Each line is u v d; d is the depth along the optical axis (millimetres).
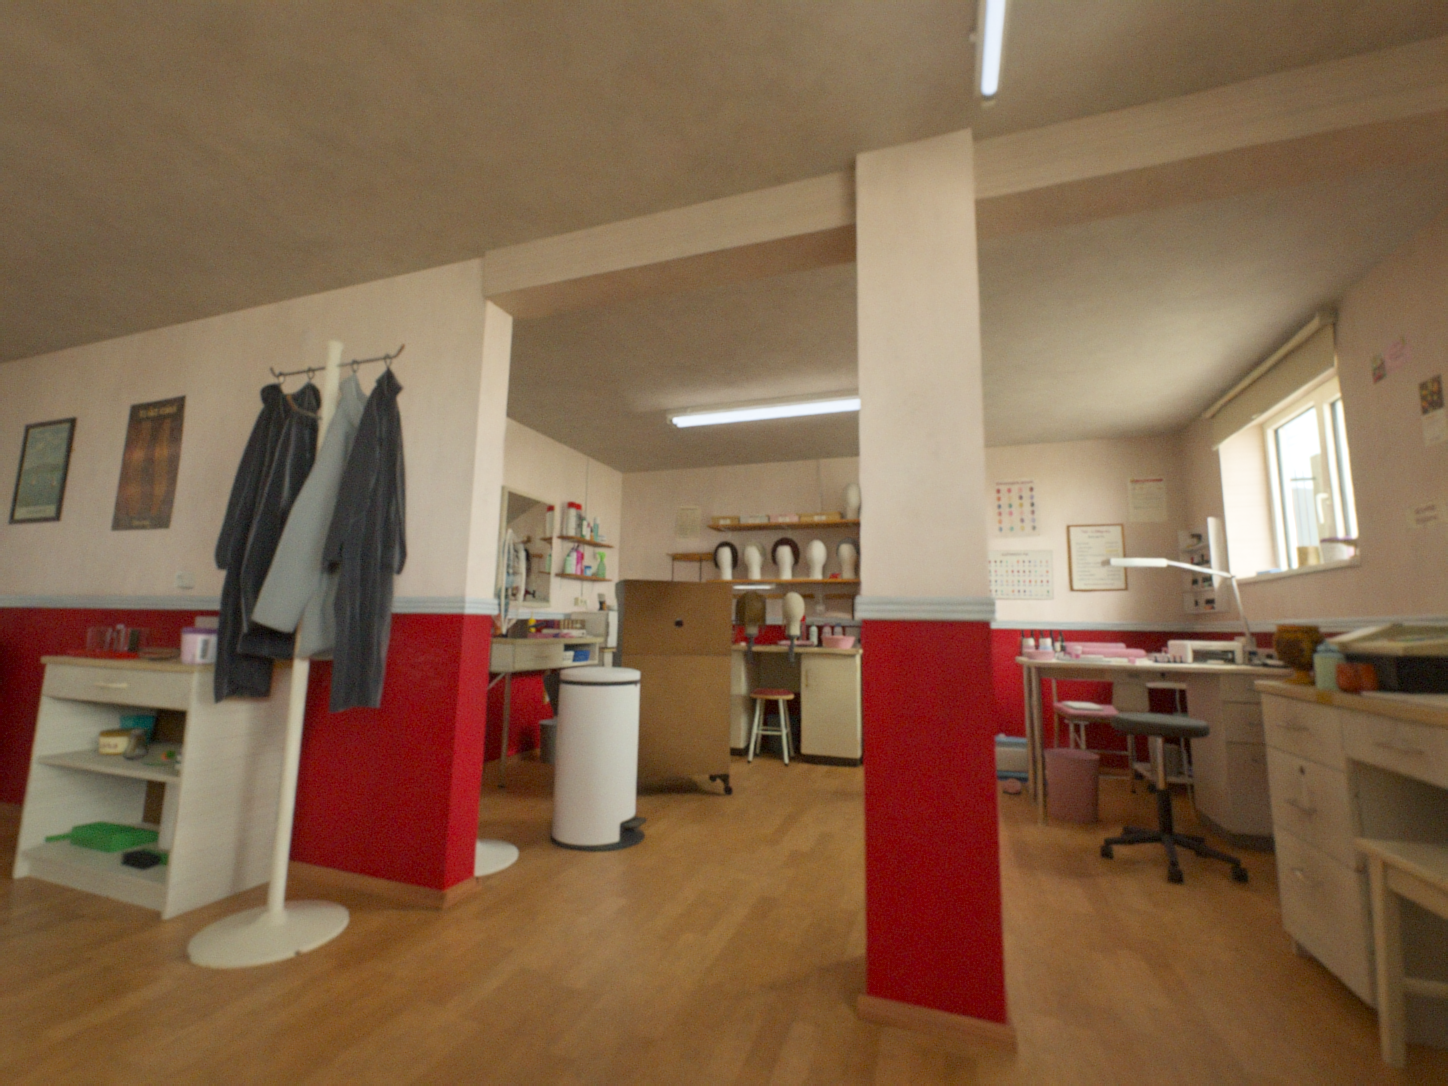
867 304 1703
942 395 1604
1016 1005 1527
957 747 1482
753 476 5141
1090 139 1613
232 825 2055
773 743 4510
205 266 2404
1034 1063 1322
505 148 1775
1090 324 2719
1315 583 2685
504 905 2011
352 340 2483
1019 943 1831
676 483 5370
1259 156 1522
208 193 1989
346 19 1403
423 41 1452
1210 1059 1346
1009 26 1389
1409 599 2143
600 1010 1475
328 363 2024
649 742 3263
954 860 1453
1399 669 1555
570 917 1938
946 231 1657
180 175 1910
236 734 2074
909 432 1619
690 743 3323
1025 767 3829
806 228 1850
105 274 2475
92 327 2934
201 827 1970
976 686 1486
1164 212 1989
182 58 1509
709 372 3313
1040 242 2155
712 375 3352
